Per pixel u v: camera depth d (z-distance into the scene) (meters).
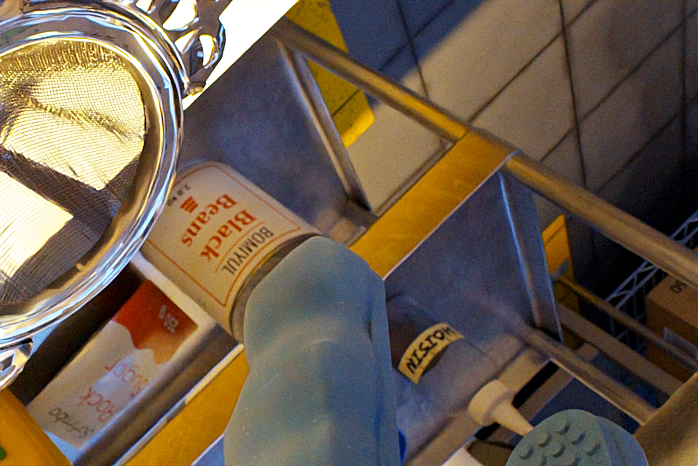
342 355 0.151
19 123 0.235
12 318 0.227
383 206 1.910
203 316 1.474
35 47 0.202
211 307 1.216
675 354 2.297
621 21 2.016
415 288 1.079
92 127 0.227
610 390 1.244
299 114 1.343
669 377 2.206
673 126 2.410
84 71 0.217
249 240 1.179
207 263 1.202
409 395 1.215
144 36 0.204
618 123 2.247
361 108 1.707
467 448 1.610
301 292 0.167
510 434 2.296
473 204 1.049
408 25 1.655
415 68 1.729
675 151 2.494
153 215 0.234
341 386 0.146
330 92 1.639
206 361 1.517
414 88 1.759
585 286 2.646
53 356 1.338
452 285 1.121
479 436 2.815
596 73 2.074
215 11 0.212
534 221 1.081
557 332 1.287
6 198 0.236
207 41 0.254
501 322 1.245
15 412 1.146
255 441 0.151
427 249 1.047
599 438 0.181
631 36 2.070
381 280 0.175
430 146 1.886
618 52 2.076
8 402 1.160
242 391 0.163
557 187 0.941
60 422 1.361
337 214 1.519
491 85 1.886
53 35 0.191
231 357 1.794
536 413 2.294
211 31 0.214
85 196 0.235
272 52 1.249
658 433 0.808
